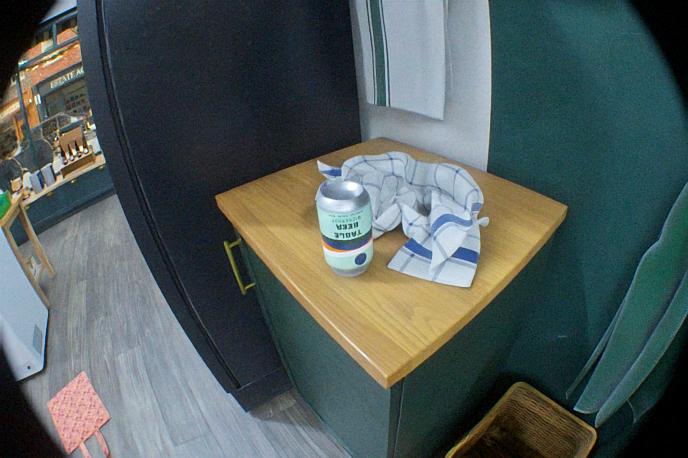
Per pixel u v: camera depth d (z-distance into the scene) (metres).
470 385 0.628
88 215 2.908
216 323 0.863
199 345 0.854
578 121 0.449
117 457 0.839
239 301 0.885
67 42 2.393
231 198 0.678
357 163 0.607
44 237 2.610
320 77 0.765
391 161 0.600
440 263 0.435
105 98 0.483
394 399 0.380
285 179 0.729
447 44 0.550
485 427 0.790
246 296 0.894
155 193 0.633
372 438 0.536
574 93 0.432
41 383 1.064
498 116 0.595
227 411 1.126
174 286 0.743
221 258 0.800
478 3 0.499
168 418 1.067
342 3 0.702
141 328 1.523
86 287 1.837
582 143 0.459
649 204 0.370
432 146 0.787
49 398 0.996
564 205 0.534
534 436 0.728
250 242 0.556
